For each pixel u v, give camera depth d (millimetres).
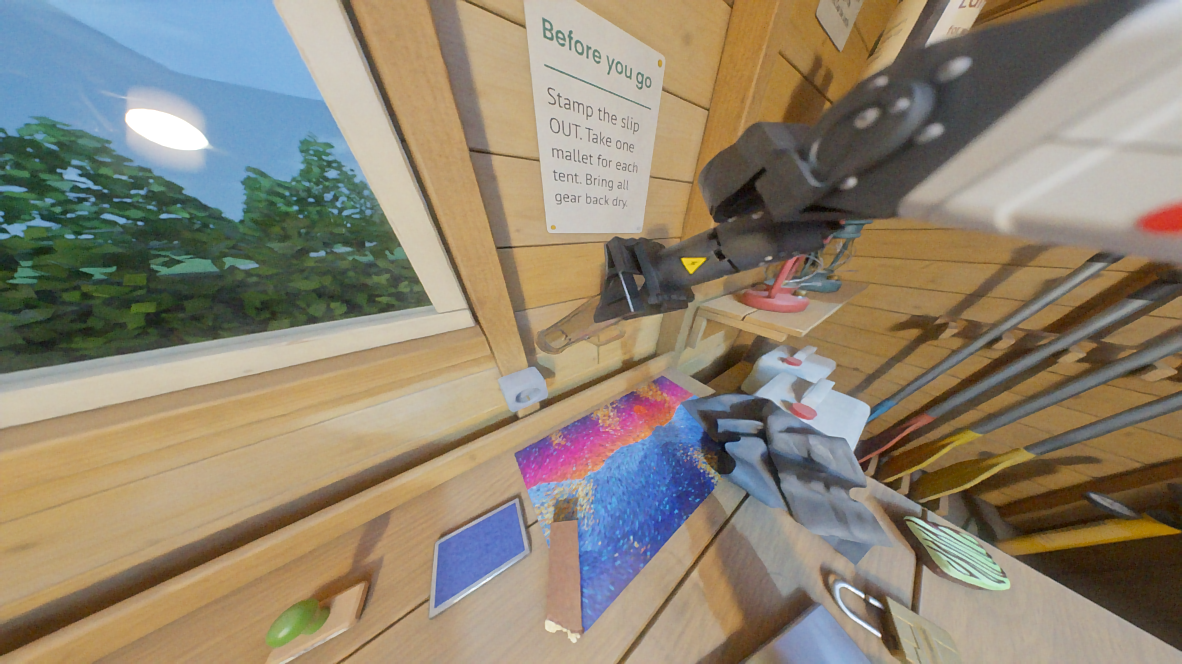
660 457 378
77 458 159
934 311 826
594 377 606
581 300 439
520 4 209
